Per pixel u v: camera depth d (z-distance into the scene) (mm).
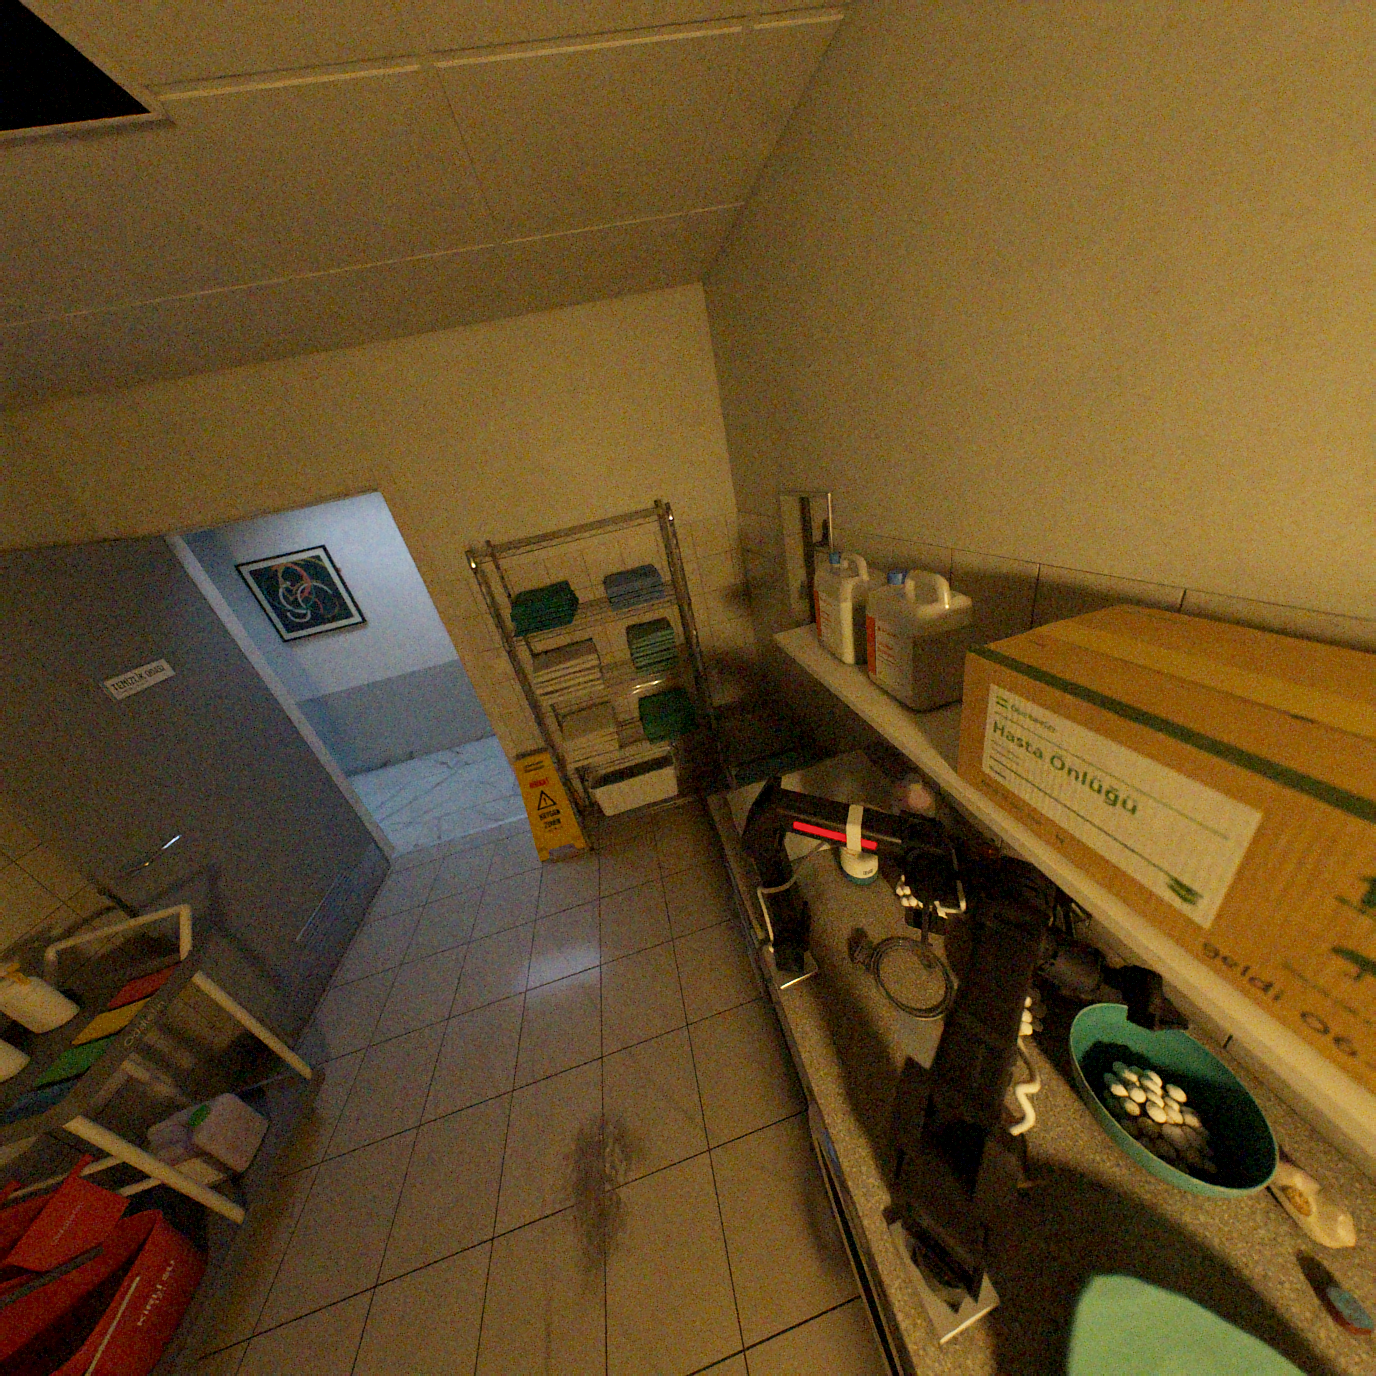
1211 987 354
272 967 1811
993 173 647
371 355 1768
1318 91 377
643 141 1019
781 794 694
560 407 1970
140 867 1439
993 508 800
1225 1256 502
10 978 1155
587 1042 1608
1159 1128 548
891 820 644
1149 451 557
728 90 937
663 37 787
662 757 2719
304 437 1822
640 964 1825
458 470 1980
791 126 1057
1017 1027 393
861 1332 983
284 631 3264
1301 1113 587
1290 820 290
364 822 2604
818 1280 1054
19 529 1562
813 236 1089
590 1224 1210
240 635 2142
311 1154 1479
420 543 2047
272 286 1240
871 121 830
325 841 2245
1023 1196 569
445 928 2187
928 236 779
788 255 1216
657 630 2174
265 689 2142
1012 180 625
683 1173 1260
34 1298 1072
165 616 1774
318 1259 1257
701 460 2178
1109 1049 646
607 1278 1122
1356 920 273
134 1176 1403
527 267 1450
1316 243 399
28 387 1482
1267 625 493
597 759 2280
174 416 1714
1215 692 381
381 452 1896
